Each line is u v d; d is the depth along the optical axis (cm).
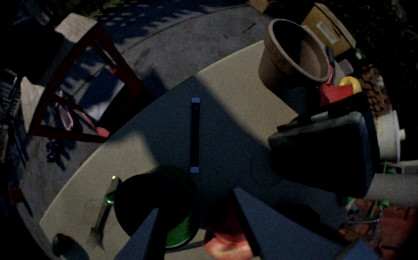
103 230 14.5
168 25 104.5
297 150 13.5
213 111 19.8
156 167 16.1
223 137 19.4
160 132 18.6
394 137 8.7
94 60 91.5
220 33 107.9
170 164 18.1
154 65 96.1
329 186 9.4
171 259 15.2
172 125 18.9
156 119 18.8
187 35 103.9
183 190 10.3
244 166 19.0
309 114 16.5
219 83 20.6
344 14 61.4
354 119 5.8
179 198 17.0
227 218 11.7
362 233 46.6
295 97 22.0
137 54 96.3
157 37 100.9
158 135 18.5
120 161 17.2
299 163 13.7
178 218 15.3
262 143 19.9
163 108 19.1
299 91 22.4
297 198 19.0
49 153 66.1
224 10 115.9
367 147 5.2
